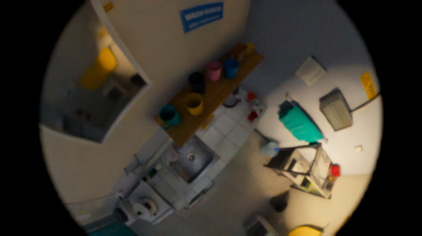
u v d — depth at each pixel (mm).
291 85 648
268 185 1495
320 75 380
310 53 348
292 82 621
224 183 1556
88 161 207
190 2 194
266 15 362
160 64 325
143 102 377
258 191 1471
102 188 332
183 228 1204
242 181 1555
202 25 315
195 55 437
